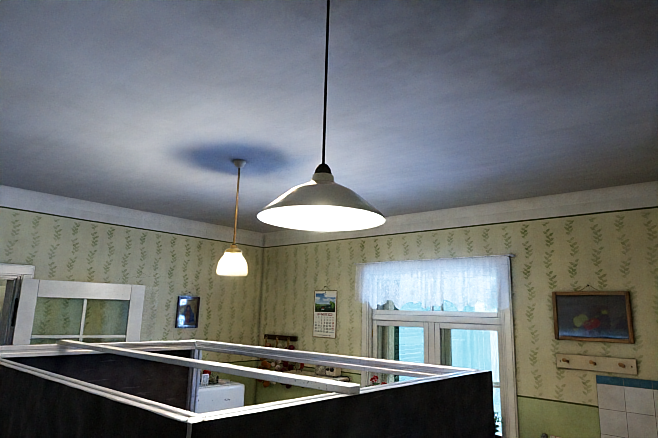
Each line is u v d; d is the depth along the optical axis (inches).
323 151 40.46
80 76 71.00
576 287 125.61
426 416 42.28
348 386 35.29
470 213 149.19
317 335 182.72
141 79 71.39
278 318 199.27
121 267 164.17
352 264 177.61
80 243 154.98
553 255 130.78
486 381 52.14
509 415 130.62
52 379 38.39
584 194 127.24
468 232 148.71
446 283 146.33
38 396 38.84
